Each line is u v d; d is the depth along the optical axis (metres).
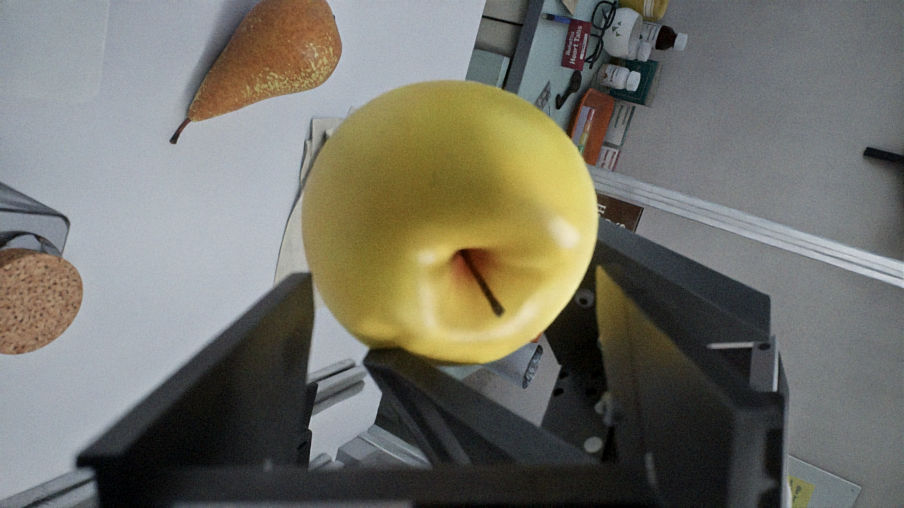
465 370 1.352
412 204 0.137
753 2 1.492
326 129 0.566
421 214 0.138
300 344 0.128
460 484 0.065
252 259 0.548
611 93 1.540
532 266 0.155
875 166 1.418
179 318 0.499
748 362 0.219
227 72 0.425
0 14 0.320
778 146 1.500
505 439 0.147
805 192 1.485
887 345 1.443
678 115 1.591
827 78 1.442
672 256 0.209
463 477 0.066
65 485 0.446
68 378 0.431
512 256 0.153
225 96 0.428
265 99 0.496
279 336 0.114
